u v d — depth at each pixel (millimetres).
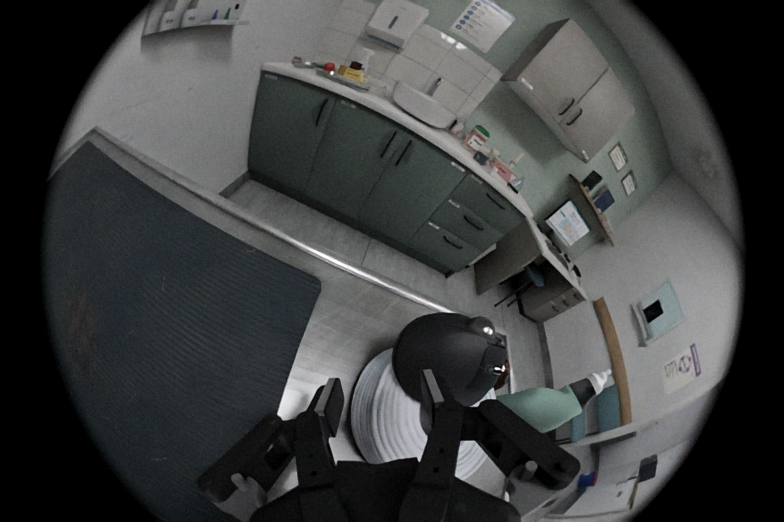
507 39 713
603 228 1423
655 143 643
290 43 678
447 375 149
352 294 256
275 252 232
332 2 585
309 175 1183
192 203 195
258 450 50
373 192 1219
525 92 830
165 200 165
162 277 132
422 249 1506
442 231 1355
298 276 226
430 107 838
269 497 80
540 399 169
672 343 506
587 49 388
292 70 682
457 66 966
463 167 1008
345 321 231
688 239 513
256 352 159
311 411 82
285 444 66
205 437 85
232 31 309
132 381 62
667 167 684
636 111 589
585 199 1401
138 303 102
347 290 255
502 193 1047
